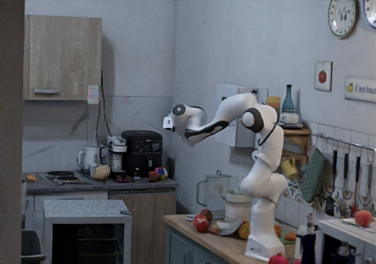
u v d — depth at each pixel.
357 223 3.434
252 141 4.992
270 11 4.811
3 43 2.861
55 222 4.559
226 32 5.366
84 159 5.952
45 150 5.946
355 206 3.893
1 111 2.887
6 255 2.955
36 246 4.089
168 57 6.229
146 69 6.175
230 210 4.460
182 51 6.066
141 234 5.706
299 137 4.396
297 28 4.526
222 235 4.286
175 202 5.774
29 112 5.869
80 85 5.667
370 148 3.820
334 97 4.189
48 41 5.547
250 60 5.052
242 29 5.151
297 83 4.530
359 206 3.972
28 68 5.519
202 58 5.729
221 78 5.442
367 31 3.921
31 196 5.380
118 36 6.062
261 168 3.860
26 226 5.391
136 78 6.154
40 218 5.420
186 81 5.999
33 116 5.884
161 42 6.194
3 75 2.874
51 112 5.929
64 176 5.694
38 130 5.910
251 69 5.041
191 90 5.914
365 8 3.898
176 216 4.705
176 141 6.188
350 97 4.040
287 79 4.632
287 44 4.629
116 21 6.042
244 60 5.128
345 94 4.080
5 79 2.878
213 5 5.552
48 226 4.554
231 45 5.298
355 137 4.002
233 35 5.270
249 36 5.062
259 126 3.826
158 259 5.777
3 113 2.890
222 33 5.423
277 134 3.829
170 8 6.188
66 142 5.998
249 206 4.472
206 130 4.043
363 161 3.942
